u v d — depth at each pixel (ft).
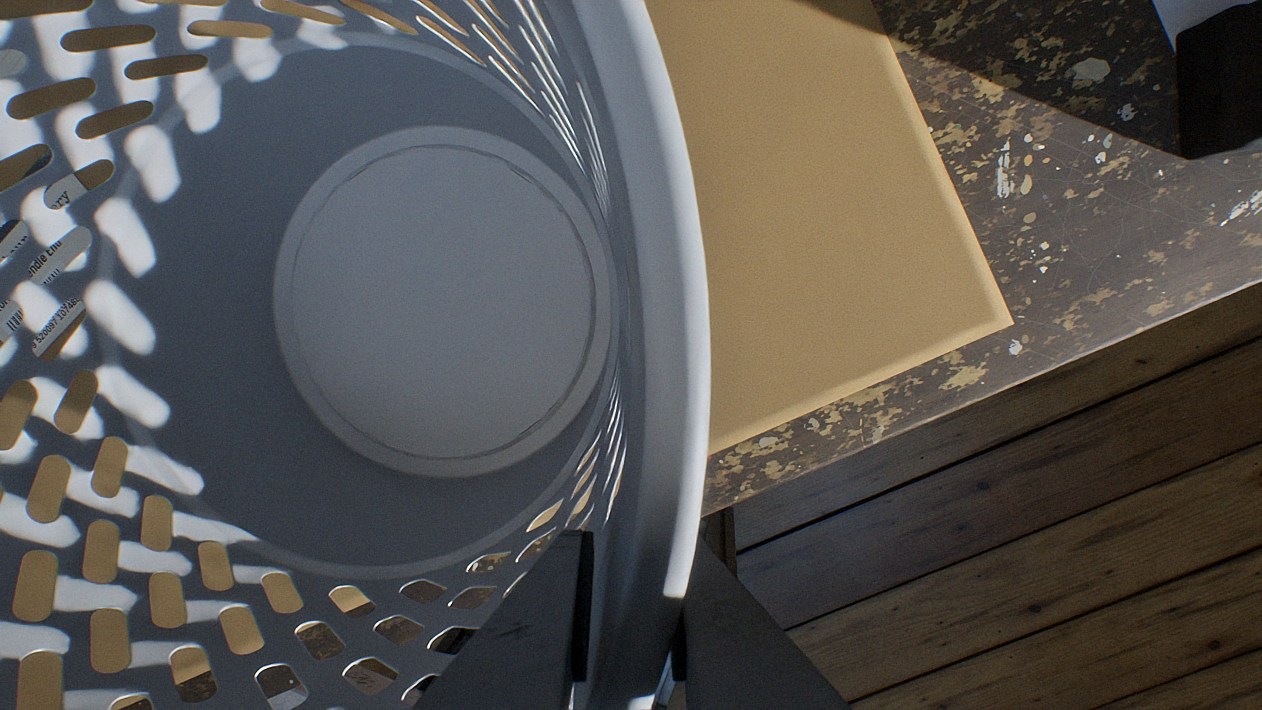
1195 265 1.245
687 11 1.290
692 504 0.362
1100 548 4.109
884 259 1.293
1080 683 4.184
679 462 0.358
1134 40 1.224
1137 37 1.223
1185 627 4.100
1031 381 4.068
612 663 0.371
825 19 1.269
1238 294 3.924
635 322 0.456
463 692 0.318
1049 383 4.059
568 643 0.351
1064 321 1.274
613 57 0.345
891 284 1.296
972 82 1.255
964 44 1.251
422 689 3.474
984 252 1.277
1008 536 4.153
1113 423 4.044
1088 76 1.236
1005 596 4.183
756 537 4.295
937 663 4.255
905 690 4.287
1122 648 4.144
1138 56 1.225
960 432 4.129
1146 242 1.249
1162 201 1.241
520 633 0.359
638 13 0.345
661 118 0.346
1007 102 1.252
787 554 4.286
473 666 0.335
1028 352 1.284
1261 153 1.220
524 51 0.718
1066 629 4.166
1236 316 3.934
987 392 1.297
